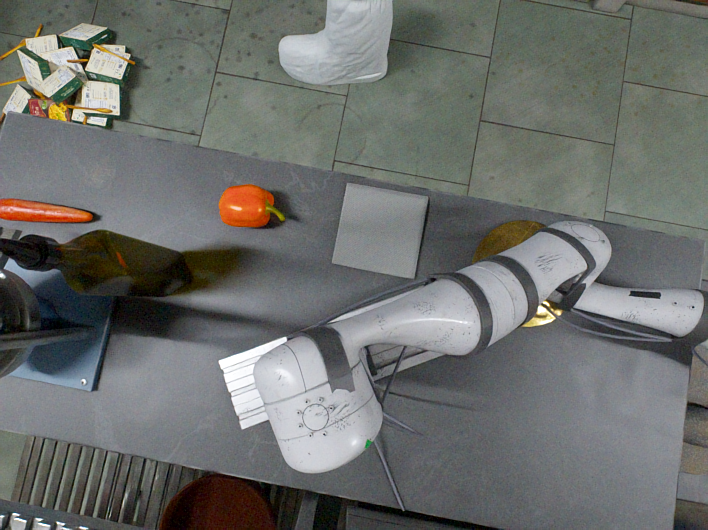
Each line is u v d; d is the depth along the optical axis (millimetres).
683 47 1574
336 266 671
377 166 1530
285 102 1552
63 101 1459
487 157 1535
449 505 638
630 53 1572
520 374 656
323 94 1554
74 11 1583
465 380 655
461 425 649
